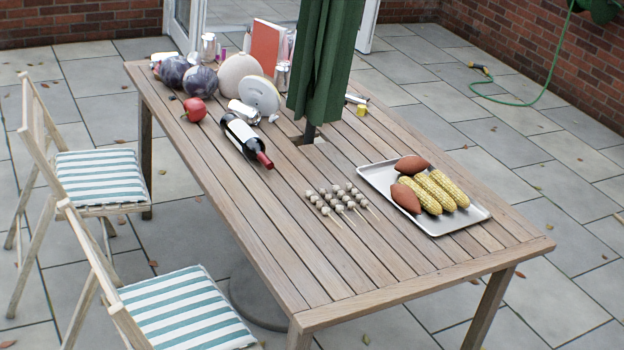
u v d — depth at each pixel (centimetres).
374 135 228.7
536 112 461.7
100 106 365.5
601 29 451.8
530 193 358.8
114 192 217.0
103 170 227.2
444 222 188.6
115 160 233.8
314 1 186.8
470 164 376.3
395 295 158.0
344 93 207.2
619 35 439.3
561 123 452.4
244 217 176.3
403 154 220.3
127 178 225.2
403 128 237.7
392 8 574.9
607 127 462.5
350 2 189.9
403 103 434.7
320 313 148.5
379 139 226.8
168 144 341.6
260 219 175.9
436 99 450.0
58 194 199.9
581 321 270.5
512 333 258.2
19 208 242.2
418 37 561.4
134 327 135.1
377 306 154.6
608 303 283.8
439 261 172.6
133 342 137.5
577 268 303.9
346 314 149.8
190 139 206.4
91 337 220.6
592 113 473.4
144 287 181.3
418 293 161.2
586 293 288.2
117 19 448.0
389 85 457.4
